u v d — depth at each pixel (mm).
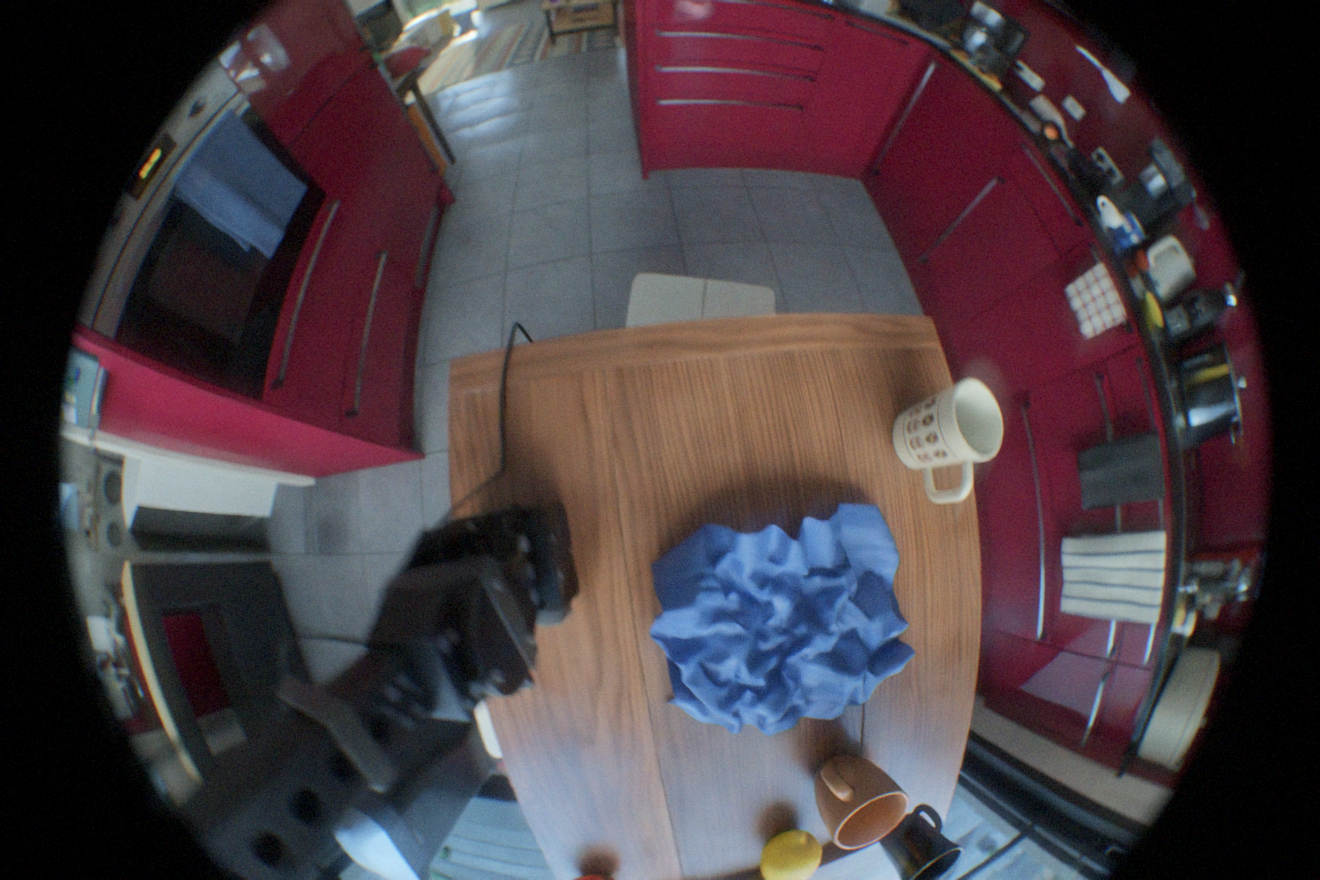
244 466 704
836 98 828
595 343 367
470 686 141
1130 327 317
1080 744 339
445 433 1126
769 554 314
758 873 275
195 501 601
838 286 1223
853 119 917
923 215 969
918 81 620
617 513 344
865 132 973
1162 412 261
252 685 595
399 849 339
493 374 362
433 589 168
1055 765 366
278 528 1056
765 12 499
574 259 1221
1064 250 455
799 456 354
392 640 129
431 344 1171
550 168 1301
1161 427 273
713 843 287
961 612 331
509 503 344
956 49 393
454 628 151
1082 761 291
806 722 315
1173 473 235
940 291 1025
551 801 295
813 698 306
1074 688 457
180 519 652
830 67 688
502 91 1447
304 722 64
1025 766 448
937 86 560
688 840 288
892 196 1093
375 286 778
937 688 317
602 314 1188
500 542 239
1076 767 292
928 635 328
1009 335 761
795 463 353
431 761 659
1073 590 533
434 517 1086
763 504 347
